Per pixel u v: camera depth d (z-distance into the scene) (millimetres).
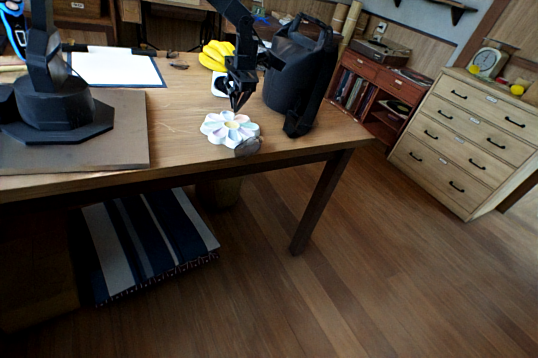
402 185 2066
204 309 1062
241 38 564
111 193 608
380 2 2653
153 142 634
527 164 1545
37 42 471
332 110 1020
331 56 760
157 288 1085
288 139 781
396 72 2187
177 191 1344
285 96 847
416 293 1337
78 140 546
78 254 1120
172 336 968
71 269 967
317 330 1095
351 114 2622
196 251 1127
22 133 526
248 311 1094
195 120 750
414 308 1270
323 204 1124
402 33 2516
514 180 1684
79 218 1119
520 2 1792
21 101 517
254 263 1268
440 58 2278
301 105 868
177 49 2342
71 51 900
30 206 537
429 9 2291
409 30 2458
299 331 1077
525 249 1794
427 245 1618
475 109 1716
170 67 998
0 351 837
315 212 1136
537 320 1372
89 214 1135
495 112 1632
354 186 1919
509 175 1624
